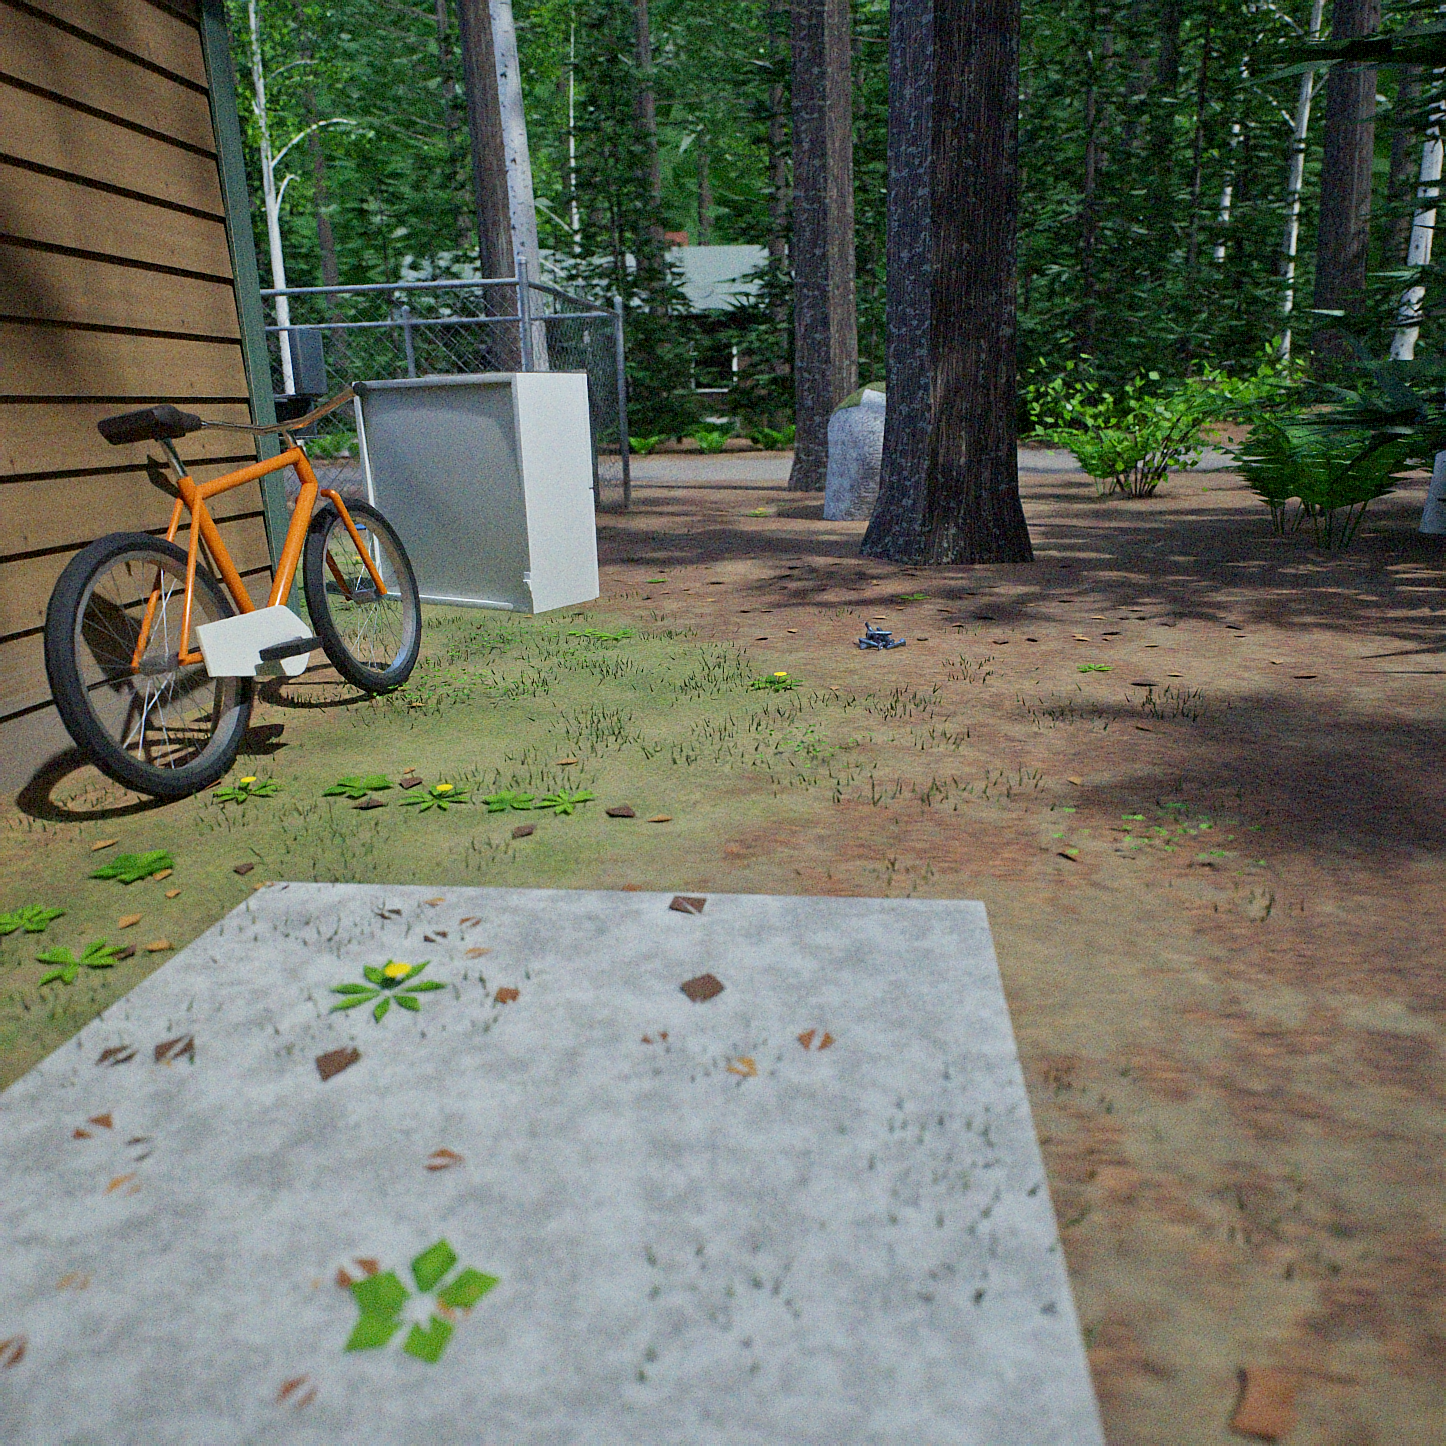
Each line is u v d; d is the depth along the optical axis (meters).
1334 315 8.526
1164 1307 0.814
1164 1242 0.876
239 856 1.712
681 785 1.974
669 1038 1.174
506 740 2.279
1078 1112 1.038
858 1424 0.723
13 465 2.055
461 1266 0.868
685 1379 0.761
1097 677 2.645
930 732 2.245
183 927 1.476
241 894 1.574
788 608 3.669
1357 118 14.649
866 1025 1.187
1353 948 1.327
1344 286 15.091
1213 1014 1.195
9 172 2.052
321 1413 0.743
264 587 2.917
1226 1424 0.720
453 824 1.819
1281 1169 0.954
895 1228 0.894
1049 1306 0.812
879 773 2.006
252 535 2.859
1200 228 17.507
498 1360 0.780
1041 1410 0.729
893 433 4.716
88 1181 0.979
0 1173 0.993
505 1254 0.879
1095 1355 0.775
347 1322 0.817
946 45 4.142
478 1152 1.001
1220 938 1.361
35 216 2.109
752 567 4.632
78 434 2.229
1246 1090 1.063
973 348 4.408
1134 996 1.236
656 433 17.036
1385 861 1.568
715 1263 0.863
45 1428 0.738
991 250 4.326
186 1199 0.952
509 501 3.679
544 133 25.072
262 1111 1.070
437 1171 0.978
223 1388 0.765
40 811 1.925
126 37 2.361
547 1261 0.870
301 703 2.628
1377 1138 0.990
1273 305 16.459
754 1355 0.778
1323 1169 0.952
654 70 18.557
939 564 4.520
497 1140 1.017
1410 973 1.267
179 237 2.550
